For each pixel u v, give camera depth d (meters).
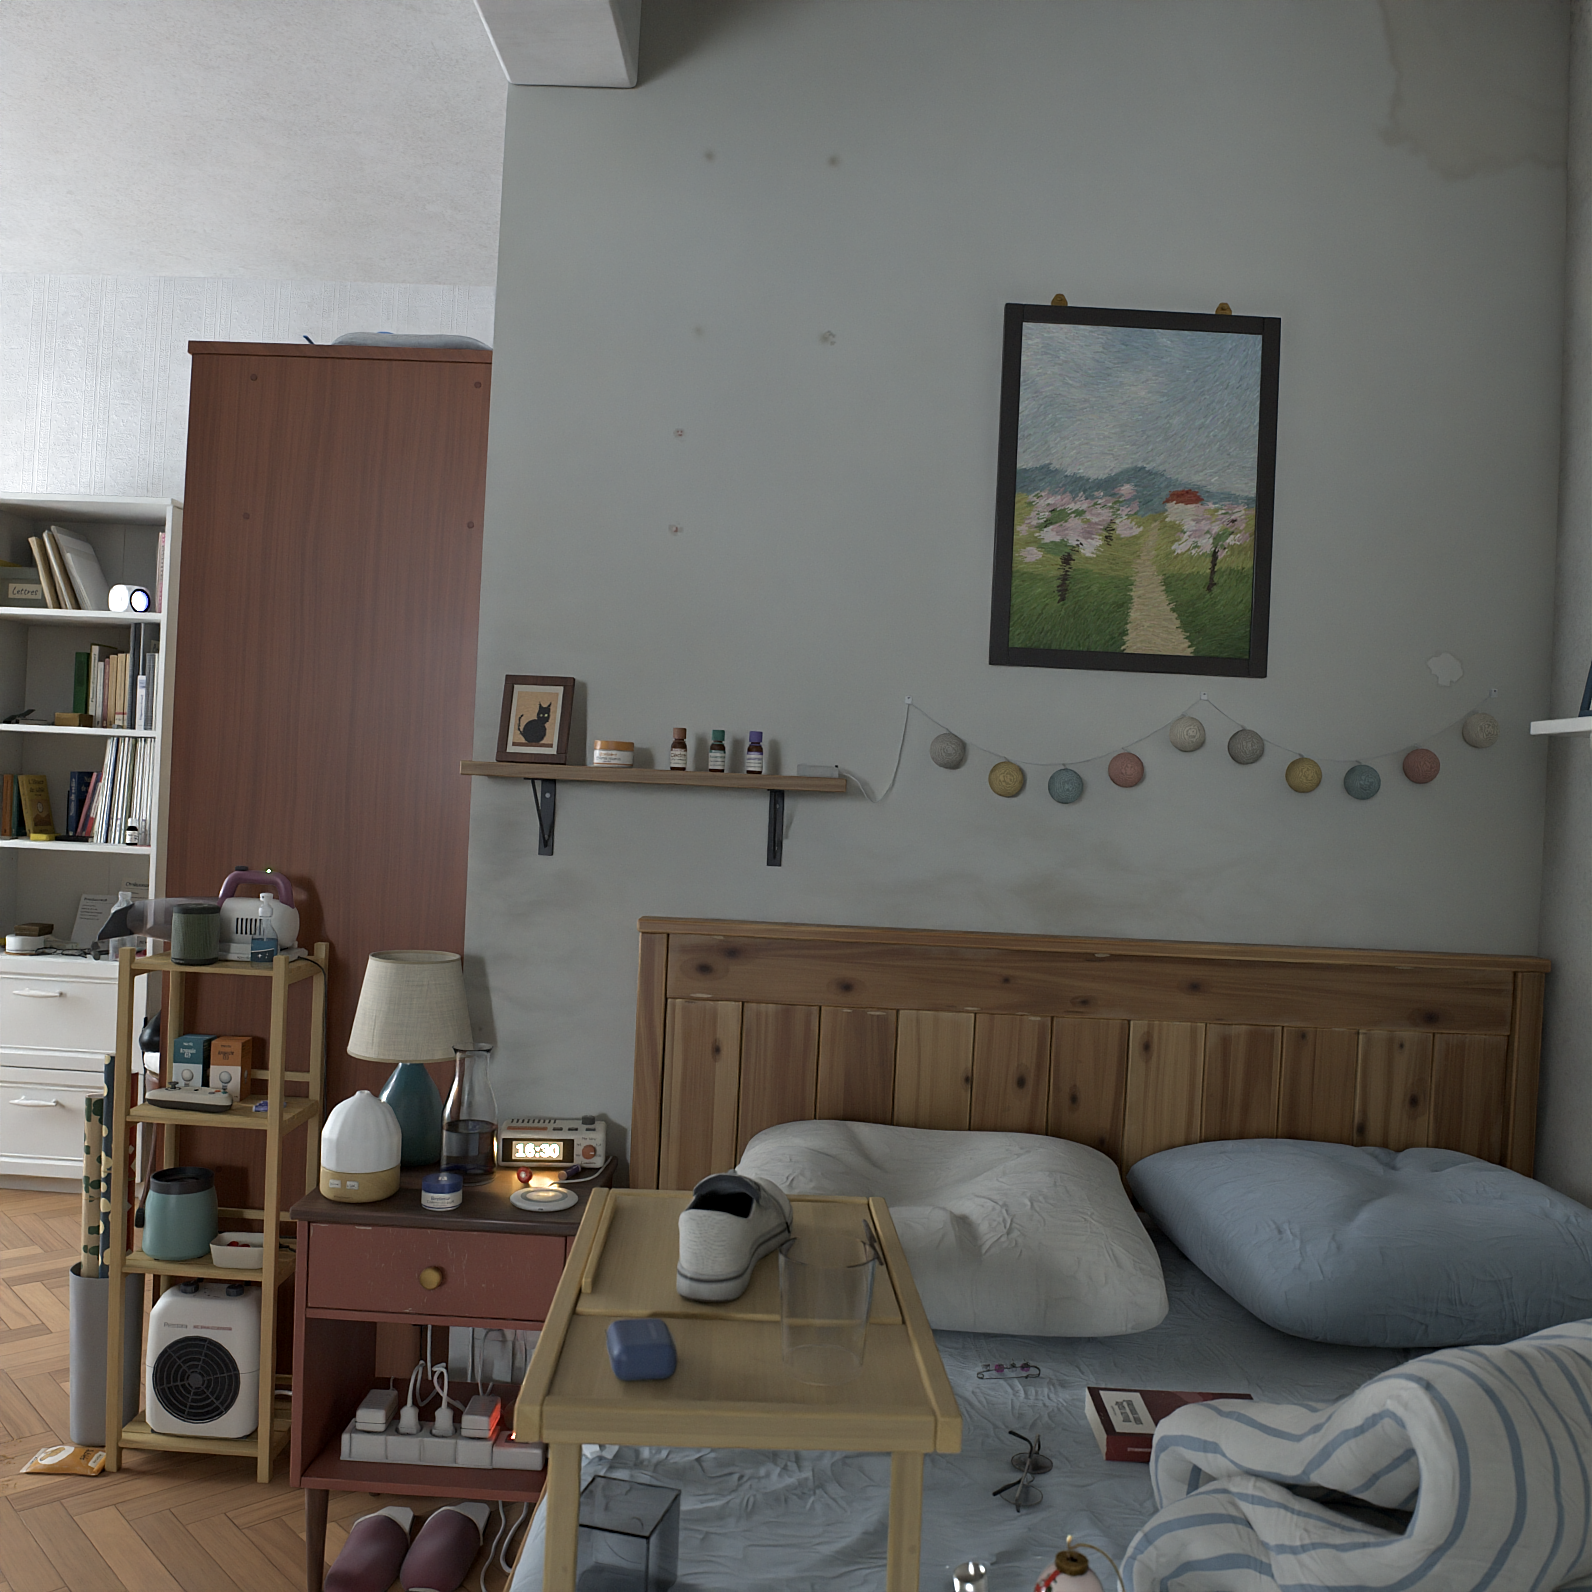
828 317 2.280
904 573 2.281
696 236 2.280
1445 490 2.276
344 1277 1.923
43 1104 3.617
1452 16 2.272
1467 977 2.226
